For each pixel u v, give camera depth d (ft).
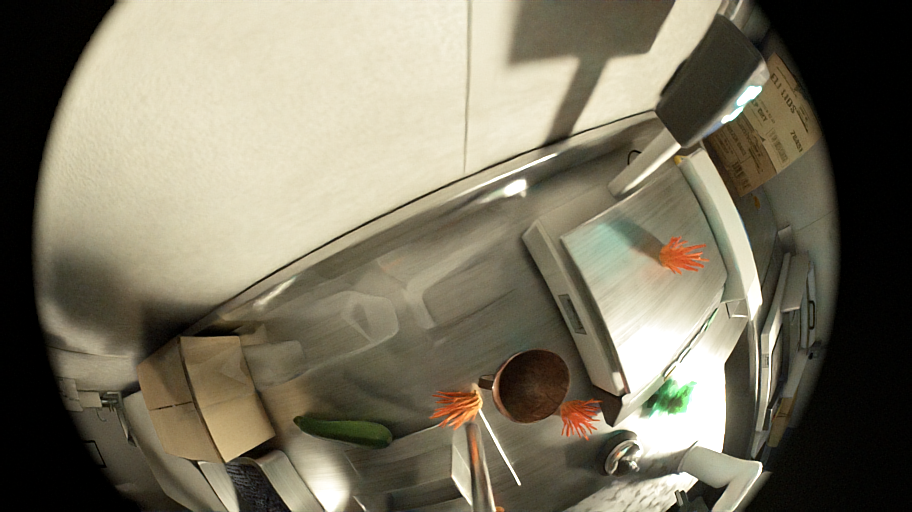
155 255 0.483
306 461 1.089
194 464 0.961
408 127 0.689
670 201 0.942
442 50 0.471
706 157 0.904
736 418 1.563
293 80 0.379
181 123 0.279
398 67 0.475
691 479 0.666
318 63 0.374
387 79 0.496
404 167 0.873
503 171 1.126
